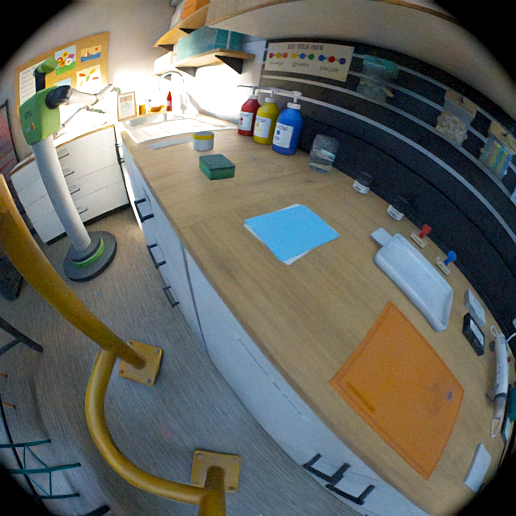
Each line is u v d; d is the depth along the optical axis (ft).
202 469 1.879
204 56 1.883
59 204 2.648
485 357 0.645
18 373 1.710
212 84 2.933
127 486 1.325
